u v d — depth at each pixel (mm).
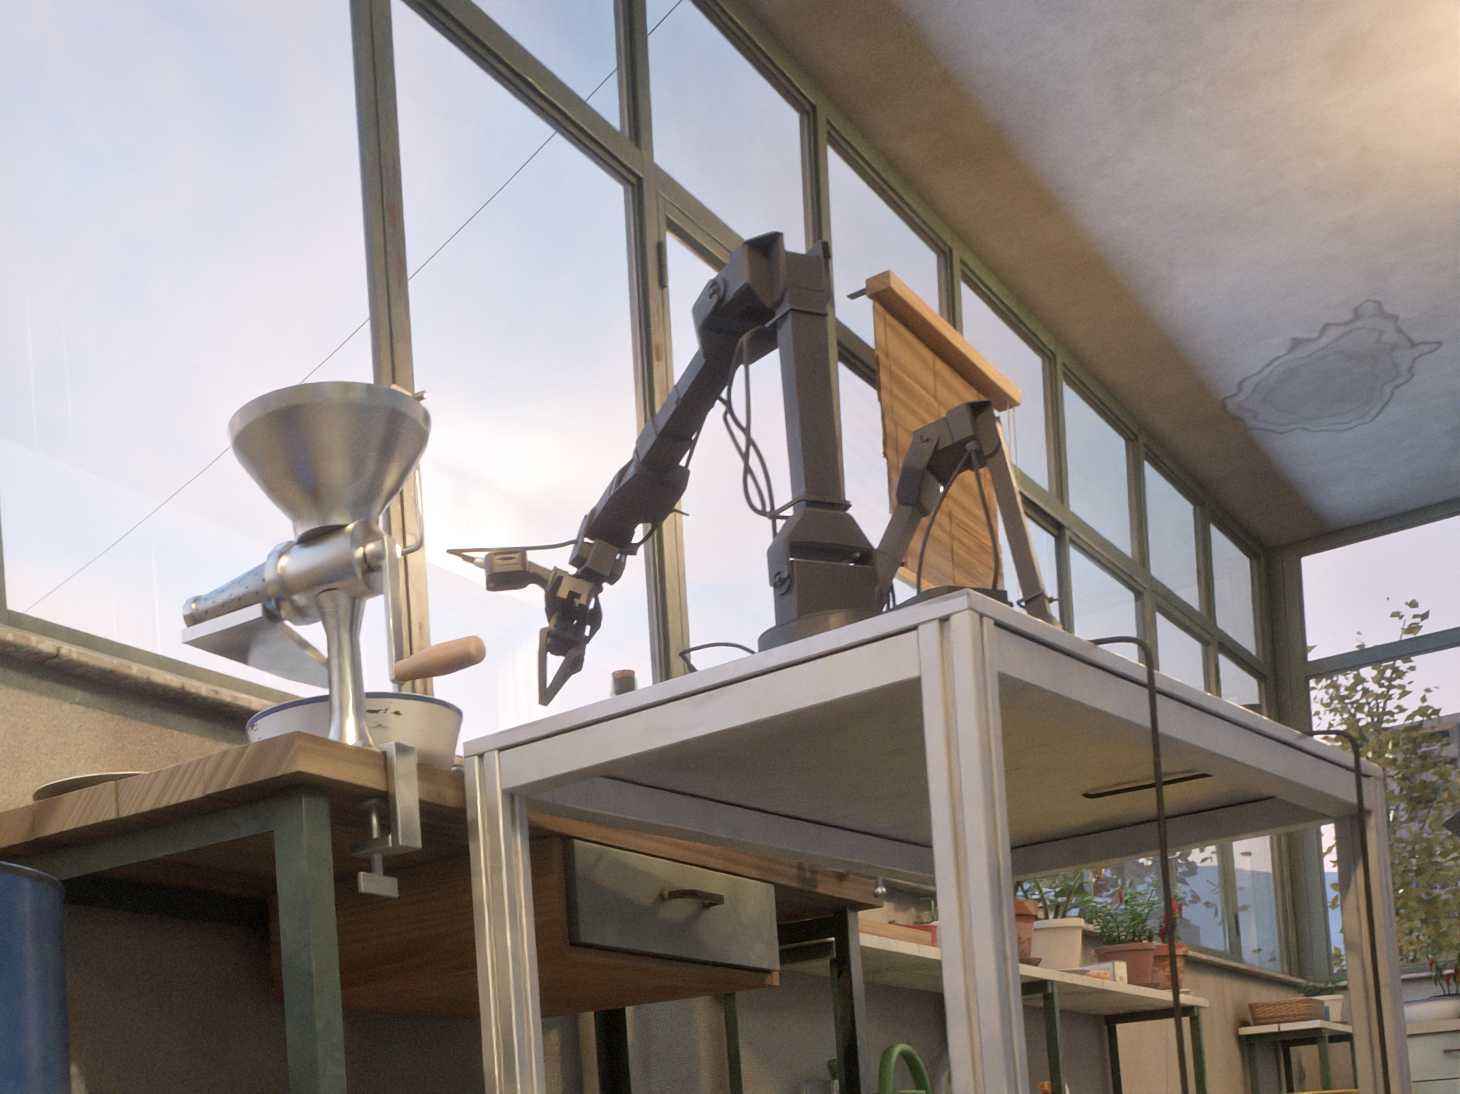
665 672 3055
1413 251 4651
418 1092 2306
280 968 2015
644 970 1936
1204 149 4101
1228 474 5965
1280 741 1799
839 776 1800
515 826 1613
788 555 1619
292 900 1513
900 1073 3575
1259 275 4682
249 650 1690
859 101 3798
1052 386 4886
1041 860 2239
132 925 1926
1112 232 4400
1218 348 5060
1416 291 4860
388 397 1552
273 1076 2085
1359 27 3748
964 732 1303
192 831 1586
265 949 2094
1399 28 3767
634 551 1957
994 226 4319
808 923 2453
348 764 1522
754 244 1676
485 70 2802
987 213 4261
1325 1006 5778
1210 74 3838
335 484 1573
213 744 2055
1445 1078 5885
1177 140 4055
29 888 1298
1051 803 2011
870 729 1622
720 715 1443
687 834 1847
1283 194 4319
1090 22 3632
